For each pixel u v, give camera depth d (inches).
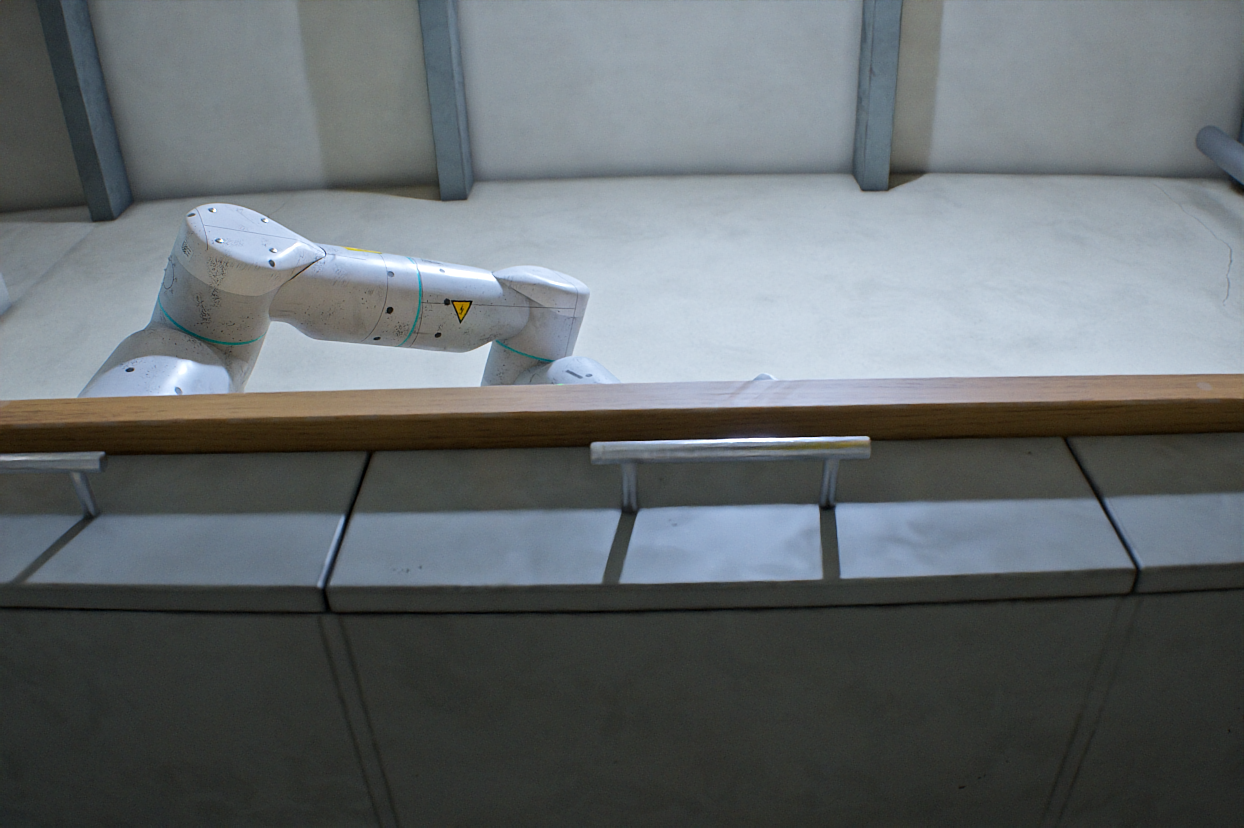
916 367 75.79
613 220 100.64
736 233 97.09
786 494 23.28
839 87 104.83
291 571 21.61
